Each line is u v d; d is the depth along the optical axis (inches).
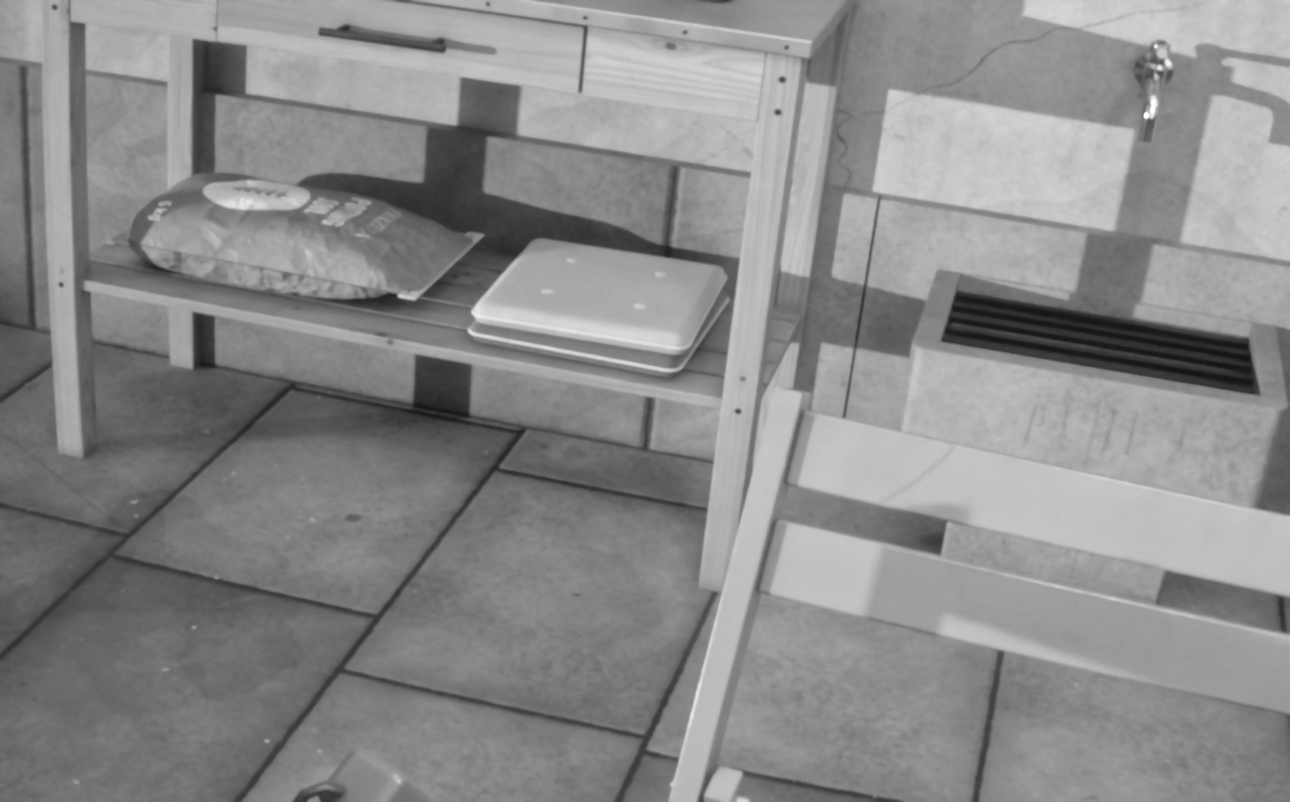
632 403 112.26
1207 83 98.93
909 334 106.91
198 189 102.57
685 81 87.59
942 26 100.62
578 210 107.91
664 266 103.71
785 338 102.63
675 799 51.06
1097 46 99.35
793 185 103.70
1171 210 102.15
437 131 107.68
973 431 94.99
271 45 90.87
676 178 105.92
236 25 90.81
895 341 107.26
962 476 50.46
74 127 95.58
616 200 107.19
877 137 103.86
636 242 107.99
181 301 98.45
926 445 50.75
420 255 101.54
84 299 100.42
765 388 97.01
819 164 102.90
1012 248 103.63
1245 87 98.59
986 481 50.30
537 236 109.09
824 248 105.84
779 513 52.04
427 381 114.53
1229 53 98.04
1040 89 100.93
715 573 98.02
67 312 99.84
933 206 103.86
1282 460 105.44
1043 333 100.03
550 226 108.67
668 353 95.20
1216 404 91.78
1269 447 92.21
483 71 89.21
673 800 51.07
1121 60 99.39
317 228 99.41
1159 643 48.90
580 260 103.17
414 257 100.97
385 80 108.34
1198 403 91.95
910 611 50.47
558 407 113.40
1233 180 100.76
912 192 104.73
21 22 111.65
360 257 98.42
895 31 101.24
